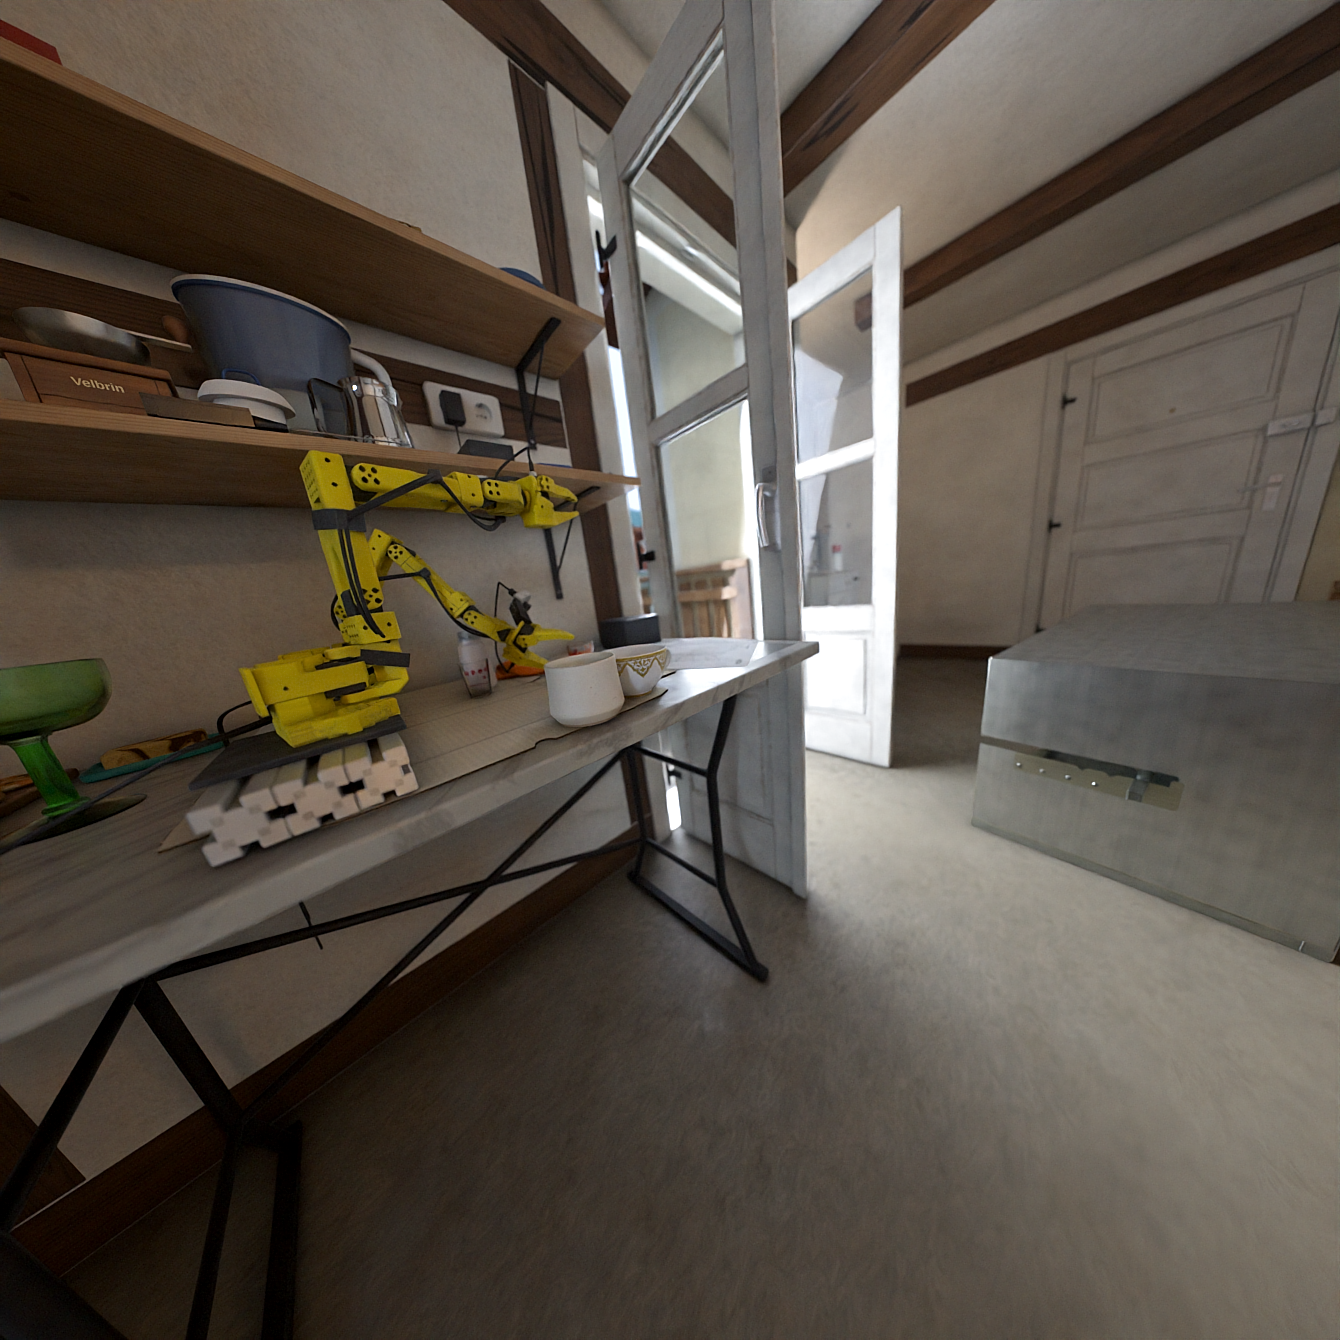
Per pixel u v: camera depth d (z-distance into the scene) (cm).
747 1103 60.8
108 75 44.0
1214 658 79.9
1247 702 68.7
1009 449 249.4
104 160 37.1
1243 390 181.3
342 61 58.2
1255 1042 58.0
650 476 102.0
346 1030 71.9
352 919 58.1
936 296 206.4
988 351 243.9
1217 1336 36.6
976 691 228.7
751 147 63.4
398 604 72.2
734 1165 54.0
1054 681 92.6
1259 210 165.9
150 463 39.6
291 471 47.0
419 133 66.1
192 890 20.4
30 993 15.5
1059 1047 61.6
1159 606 140.7
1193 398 192.5
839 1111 58.2
